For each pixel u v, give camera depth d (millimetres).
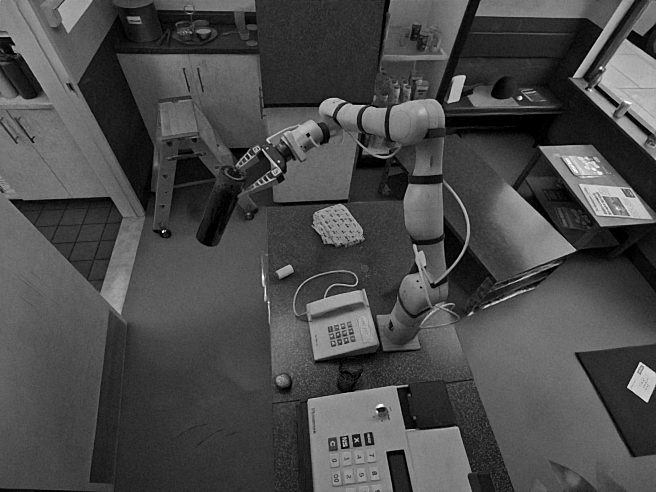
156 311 2103
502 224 2106
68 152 2173
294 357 1070
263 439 1726
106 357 1707
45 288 1323
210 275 2278
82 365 1484
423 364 1081
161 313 2097
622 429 1846
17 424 1067
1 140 2053
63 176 2314
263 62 1757
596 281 2436
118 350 1853
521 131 3515
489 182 2337
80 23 1840
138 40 2248
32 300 1237
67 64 1700
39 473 1123
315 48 1748
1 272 1112
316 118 2042
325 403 866
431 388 853
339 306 1086
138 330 2024
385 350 1088
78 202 2590
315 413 857
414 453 768
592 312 2282
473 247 1982
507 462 1729
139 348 1962
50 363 1275
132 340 1987
